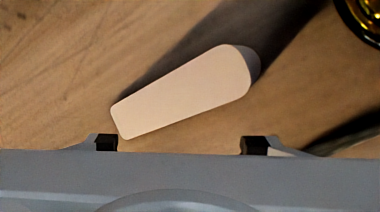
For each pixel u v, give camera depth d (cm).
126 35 29.4
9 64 37.5
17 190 11.8
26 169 13.2
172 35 27.3
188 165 12.4
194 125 28.3
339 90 22.5
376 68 21.2
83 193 11.2
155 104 28.1
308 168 11.6
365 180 10.6
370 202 9.6
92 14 30.6
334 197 10.0
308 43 22.7
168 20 27.2
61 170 12.8
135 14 28.5
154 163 12.8
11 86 38.2
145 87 28.3
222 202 7.7
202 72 24.4
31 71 36.1
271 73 24.4
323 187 10.5
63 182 12.0
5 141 41.1
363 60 21.5
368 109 22.0
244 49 23.4
